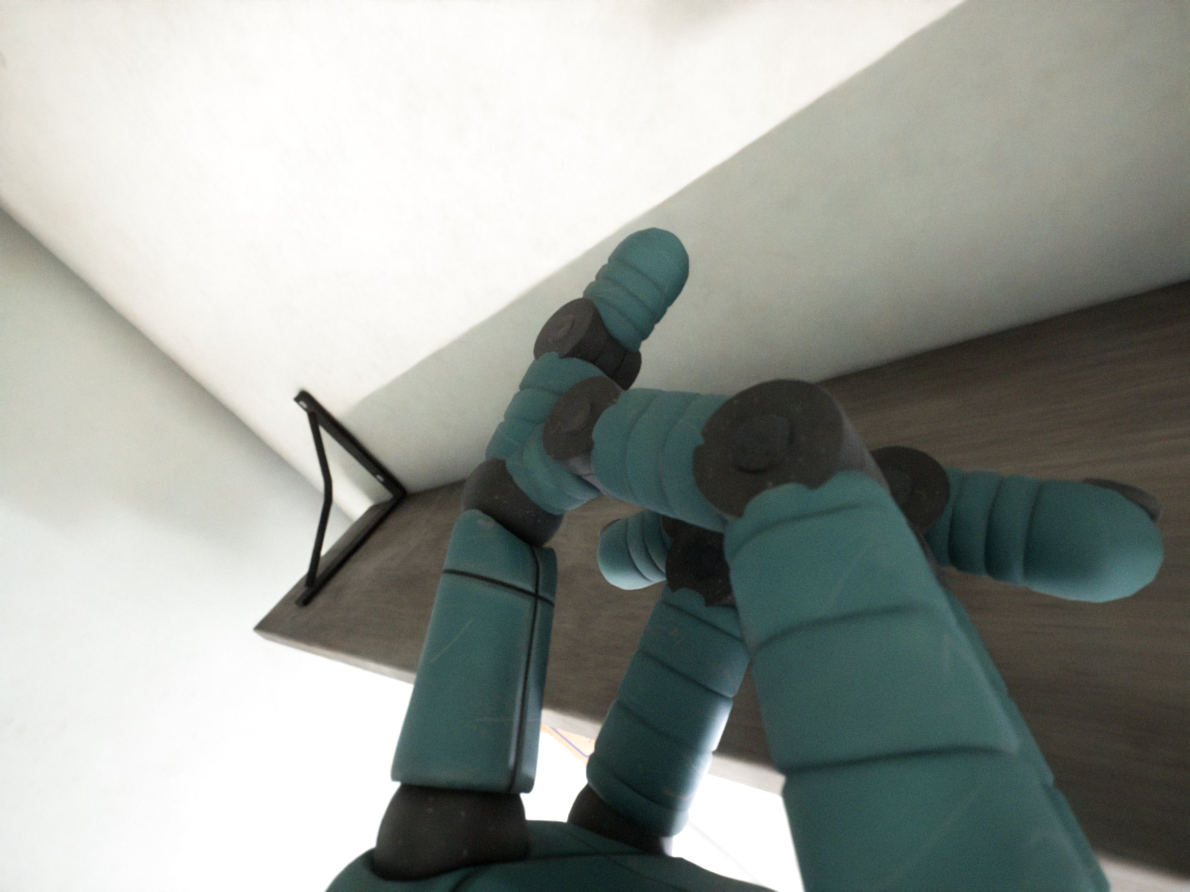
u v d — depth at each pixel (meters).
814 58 0.162
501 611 0.075
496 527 0.083
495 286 0.287
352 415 0.472
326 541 0.650
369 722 0.645
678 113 0.189
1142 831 0.081
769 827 0.794
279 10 0.232
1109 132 0.145
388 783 0.647
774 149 0.184
